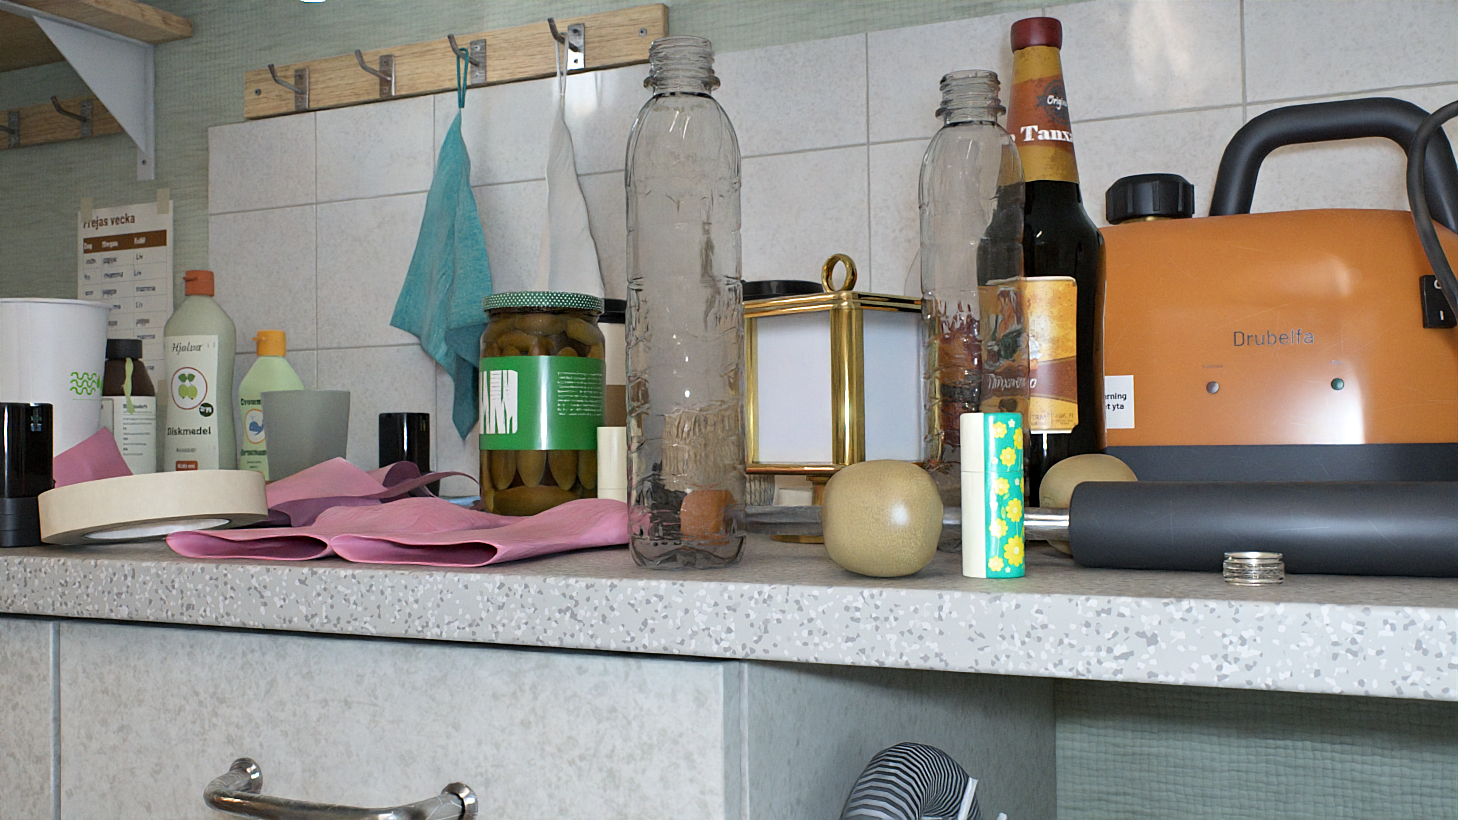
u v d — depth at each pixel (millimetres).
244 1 1505
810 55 1212
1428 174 821
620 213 1290
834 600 540
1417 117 824
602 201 1299
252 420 1370
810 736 661
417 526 785
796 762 645
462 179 1301
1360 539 541
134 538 835
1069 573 579
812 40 1211
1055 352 716
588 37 1300
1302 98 1042
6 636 770
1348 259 764
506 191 1345
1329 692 465
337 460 956
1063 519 602
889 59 1181
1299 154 1041
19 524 802
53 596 725
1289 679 470
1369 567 546
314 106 1441
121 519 741
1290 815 1045
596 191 1302
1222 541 563
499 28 1362
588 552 719
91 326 1150
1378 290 754
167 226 1544
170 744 715
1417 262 759
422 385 1384
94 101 1579
